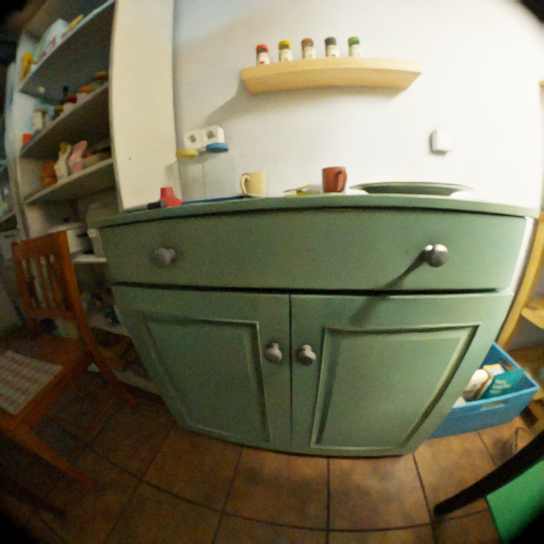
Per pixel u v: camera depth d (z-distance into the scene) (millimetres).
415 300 279
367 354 332
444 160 520
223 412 495
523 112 357
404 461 467
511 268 223
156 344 438
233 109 596
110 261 372
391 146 548
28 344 500
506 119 395
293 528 334
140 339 444
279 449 530
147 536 272
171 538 283
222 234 301
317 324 327
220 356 403
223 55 523
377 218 250
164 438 612
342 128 560
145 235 330
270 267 306
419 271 262
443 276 256
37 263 518
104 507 316
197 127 638
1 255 849
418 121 496
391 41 407
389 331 312
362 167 593
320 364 357
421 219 237
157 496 399
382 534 273
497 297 244
